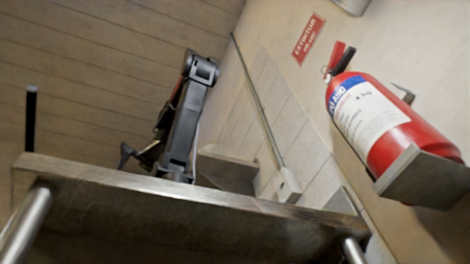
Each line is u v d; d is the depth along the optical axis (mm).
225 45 2444
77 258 490
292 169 1021
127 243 548
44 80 2404
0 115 2532
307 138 982
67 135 2746
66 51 2293
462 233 485
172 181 521
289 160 1055
